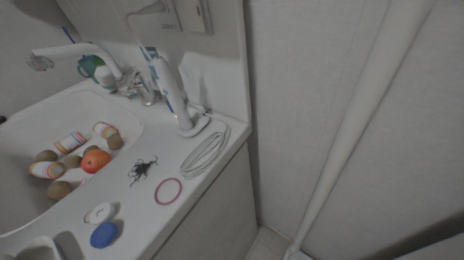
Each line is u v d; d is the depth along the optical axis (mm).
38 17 600
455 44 167
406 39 152
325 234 575
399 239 382
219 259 522
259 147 483
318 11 214
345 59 229
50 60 406
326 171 315
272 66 300
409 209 317
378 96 193
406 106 222
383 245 428
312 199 406
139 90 466
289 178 491
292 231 737
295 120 345
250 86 359
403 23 145
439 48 175
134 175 328
